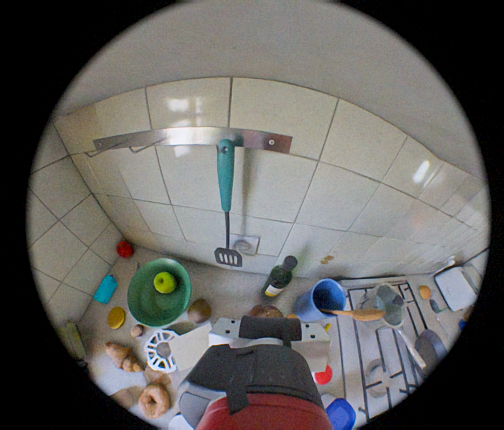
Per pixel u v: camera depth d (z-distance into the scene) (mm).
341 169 202
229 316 380
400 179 188
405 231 286
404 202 221
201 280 456
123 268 403
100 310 262
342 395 193
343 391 202
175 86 126
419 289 449
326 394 196
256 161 212
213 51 56
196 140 186
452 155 81
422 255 380
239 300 426
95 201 303
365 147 167
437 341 211
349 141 166
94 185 260
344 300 312
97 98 101
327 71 66
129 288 300
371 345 305
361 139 160
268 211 285
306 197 252
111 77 58
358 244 341
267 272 497
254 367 62
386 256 386
